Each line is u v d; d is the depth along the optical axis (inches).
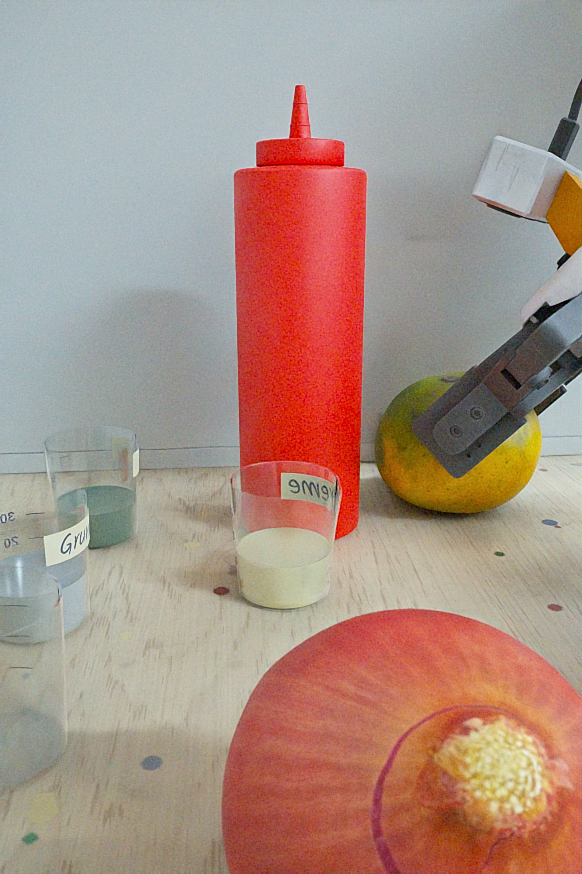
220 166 15.24
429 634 4.91
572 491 15.54
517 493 13.96
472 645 4.82
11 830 7.00
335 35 14.74
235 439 16.93
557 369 11.93
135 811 7.23
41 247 15.36
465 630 5.04
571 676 9.33
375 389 16.90
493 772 3.79
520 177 11.44
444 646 4.76
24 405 16.26
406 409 13.85
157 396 16.48
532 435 13.59
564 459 17.55
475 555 12.66
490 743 3.88
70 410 16.38
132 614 10.83
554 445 17.71
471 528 13.74
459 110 15.36
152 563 12.41
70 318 15.82
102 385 16.29
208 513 14.46
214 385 16.53
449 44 14.98
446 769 3.86
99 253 15.50
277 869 4.32
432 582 11.74
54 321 15.81
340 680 4.65
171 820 7.13
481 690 4.31
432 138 15.47
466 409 12.25
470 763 3.83
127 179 15.15
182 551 12.84
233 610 10.93
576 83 15.42
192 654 9.84
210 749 8.09
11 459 16.57
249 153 15.22
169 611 10.91
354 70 14.96
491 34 15.00
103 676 9.37
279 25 14.60
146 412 16.56
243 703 8.85
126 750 8.07
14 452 16.54
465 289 16.44
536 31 15.06
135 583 11.73
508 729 3.96
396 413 13.99
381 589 11.53
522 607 10.98
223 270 15.84
